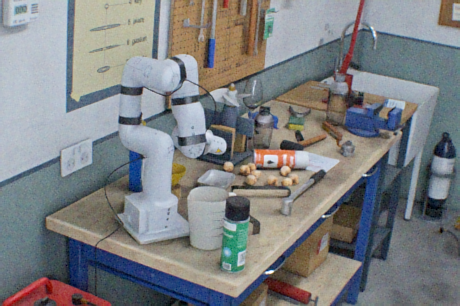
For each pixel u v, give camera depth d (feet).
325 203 7.802
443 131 14.725
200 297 6.551
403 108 11.470
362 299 11.526
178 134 6.891
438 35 14.191
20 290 6.325
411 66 14.657
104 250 6.961
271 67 11.137
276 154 8.511
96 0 6.917
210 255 6.526
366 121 9.998
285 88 11.859
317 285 10.300
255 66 10.422
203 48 8.923
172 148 6.633
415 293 11.794
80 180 7.417
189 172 8.310
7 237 6.571
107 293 8.412
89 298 6.668
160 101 8.468
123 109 6.656
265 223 7.226
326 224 10.593
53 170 6.974
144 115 8.230
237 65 9.885
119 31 7.391
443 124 14.682
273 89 11.416
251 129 8.598
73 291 6.754
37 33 6.285
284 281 10.344
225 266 6.247
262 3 10.123
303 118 10.209
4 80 6.056
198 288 6.531
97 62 7.189
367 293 11.712
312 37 12.422
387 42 14.755
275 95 11.548
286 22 11.246
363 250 10.983
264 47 10.544
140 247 6.558
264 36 10.131
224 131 8.543
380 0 14.559
